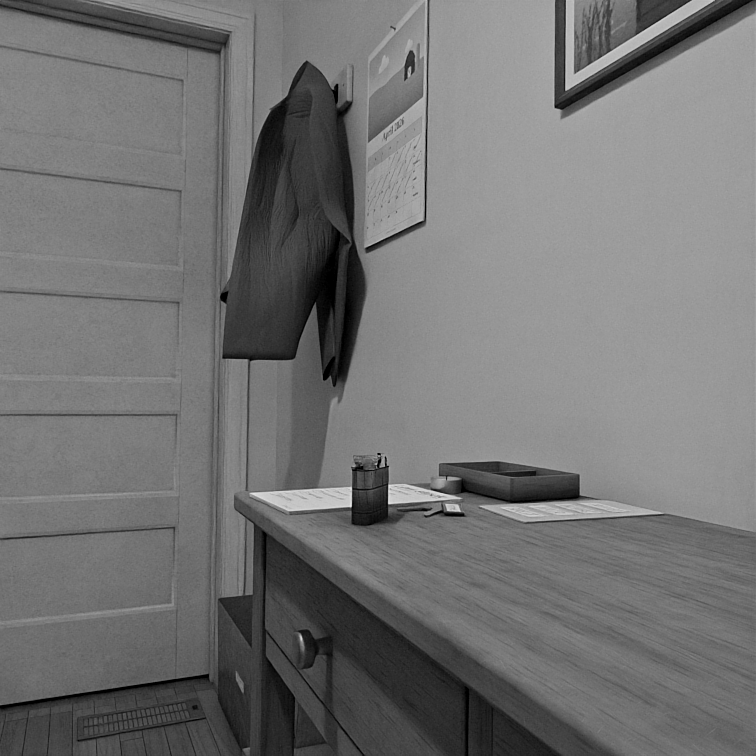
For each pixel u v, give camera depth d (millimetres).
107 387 2072
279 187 1563
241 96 2133
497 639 333
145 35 2123
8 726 1853
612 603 393
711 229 691
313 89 1515
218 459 2158
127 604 2096
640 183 780
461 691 374
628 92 800
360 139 1567
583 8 864
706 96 700
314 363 1838
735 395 662
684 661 309
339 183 1523
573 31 881
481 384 1078
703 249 699
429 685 407
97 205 2076
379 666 474
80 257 2055
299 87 1596
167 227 2158
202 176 2193
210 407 2194
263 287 1483
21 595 1981
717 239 684
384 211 1415
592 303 849
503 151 1035
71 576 2035
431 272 1238
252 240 1492
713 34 693
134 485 2109
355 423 1560
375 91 1477
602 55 831
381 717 469
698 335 703
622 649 322
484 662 312
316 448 1809
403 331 1340
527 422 966
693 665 304
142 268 2116
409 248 1323
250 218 1489
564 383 894
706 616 372
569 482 785
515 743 328
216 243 2208
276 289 1494
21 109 1997
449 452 1165
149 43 2133
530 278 966
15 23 1984
